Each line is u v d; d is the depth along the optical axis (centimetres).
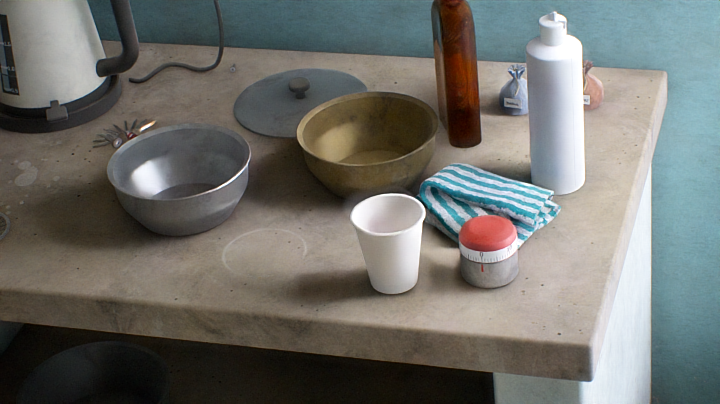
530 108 194.1
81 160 215.0
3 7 214.8
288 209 201.2
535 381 185.7
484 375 246.1
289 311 184.4
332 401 244.4
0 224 204.4
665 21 216.8
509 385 187.1
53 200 207.7
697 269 236.4
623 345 214.9
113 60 221.9
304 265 191.4
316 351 185.4
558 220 194.1
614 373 208.6
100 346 247.7
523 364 178.3
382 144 209.4
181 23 237.4
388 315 182.2
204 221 196.1
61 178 211.9
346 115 208.7
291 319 183.8
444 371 247.7
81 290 191.4
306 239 195.6
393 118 208.7
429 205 194.5
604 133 208.7
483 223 184.0
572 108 192.2
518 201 192.9
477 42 226.1
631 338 222.2
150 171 206.1
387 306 183.5
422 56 229.6
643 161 203.6
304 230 197.2
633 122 210.2
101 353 248.2
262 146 213.7
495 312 180.9
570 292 182.6
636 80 218.7
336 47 232.6
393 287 184.5
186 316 187.8
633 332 223.8
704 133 224.2
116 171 200.8
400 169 196.5
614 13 218.1
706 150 225.6
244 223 199.6
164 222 195.0
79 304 191.3
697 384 247.6
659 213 233.1
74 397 249.4
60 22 216.8
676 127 224.9
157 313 188.8
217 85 228.0
